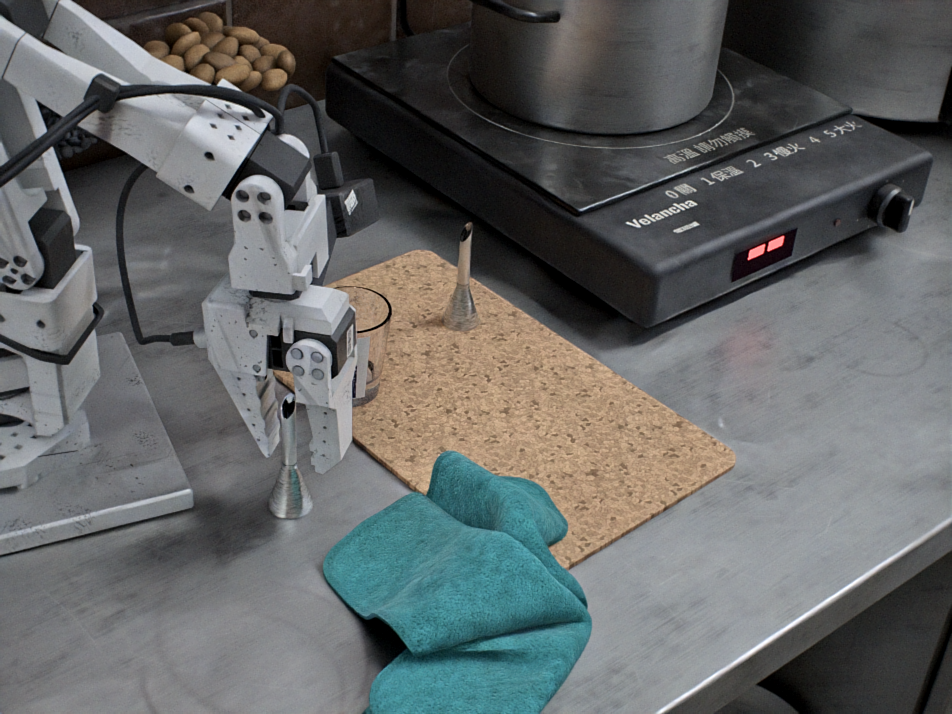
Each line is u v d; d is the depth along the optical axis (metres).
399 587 0.692
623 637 0.692
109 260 0.940
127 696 0.644
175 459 0.759
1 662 0.656
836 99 1.158
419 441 0.799
